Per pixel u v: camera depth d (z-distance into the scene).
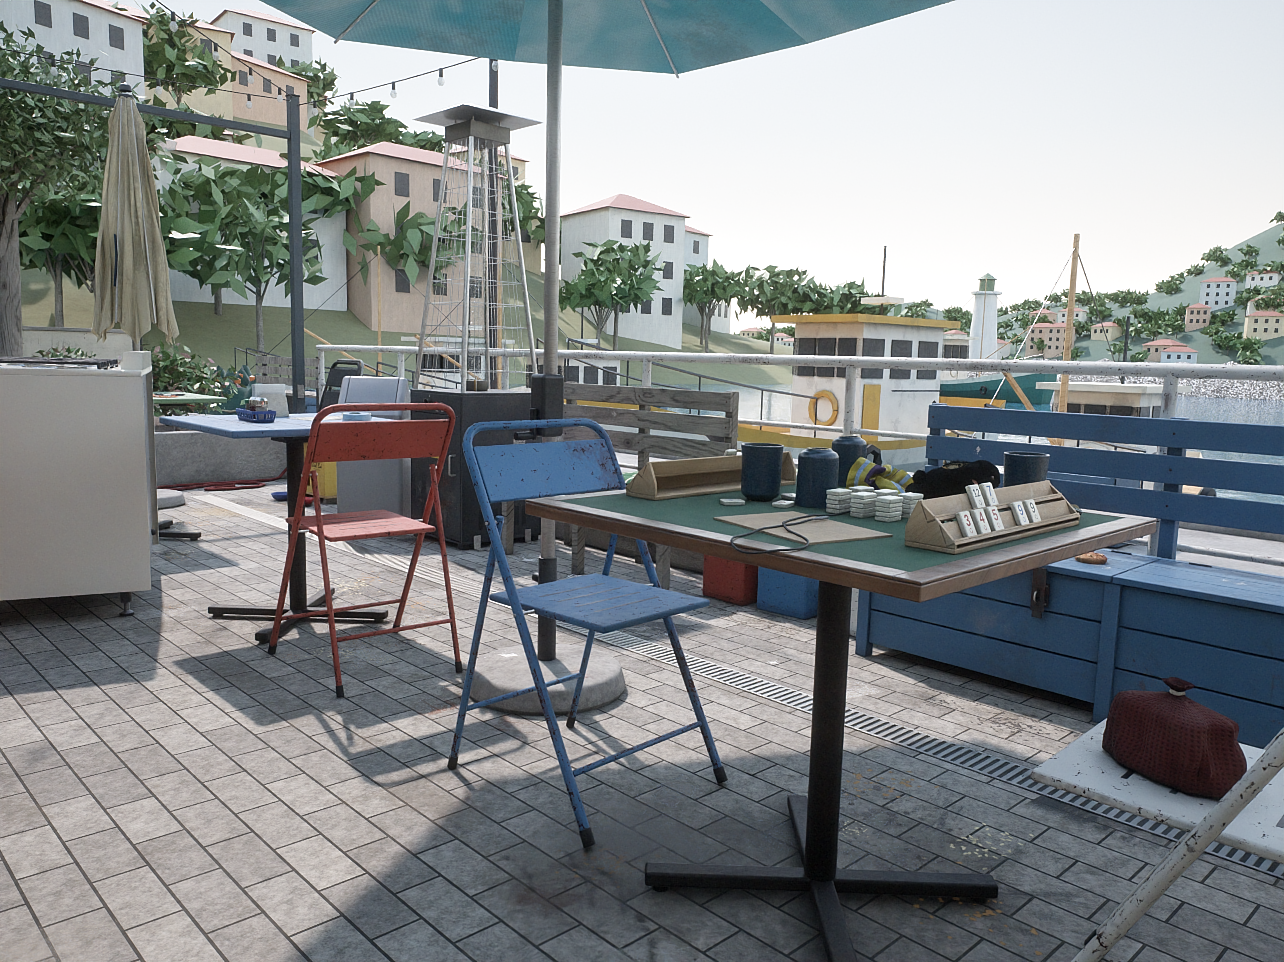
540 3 3.368
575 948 1.625
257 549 4.748
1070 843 2.032
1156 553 3.102
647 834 2.020
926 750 2.497
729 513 1.641
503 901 1.758
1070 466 3.112
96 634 3.296
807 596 3.719
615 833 2.021
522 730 2.559
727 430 4.168
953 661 3.054
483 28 3.502
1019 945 1.666
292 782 2.216
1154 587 2.583
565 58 3.715
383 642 3.295
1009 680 3.079
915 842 2.018
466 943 1.630
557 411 2.767
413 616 3.628
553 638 2.861
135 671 2.935
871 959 1.617
